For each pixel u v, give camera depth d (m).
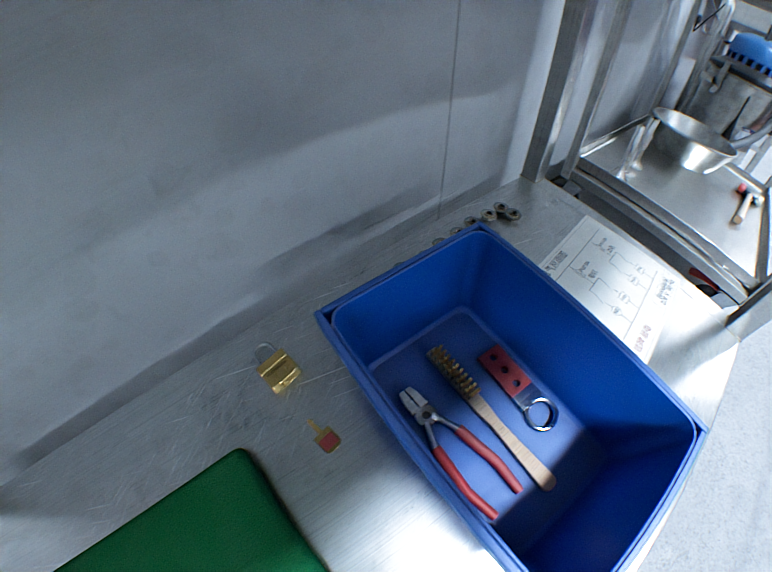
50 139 0.163
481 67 0.413
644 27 0.622
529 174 0.579
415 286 0.312
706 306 0.393
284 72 0.265
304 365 0.356
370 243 0.537
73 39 0.134
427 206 0.570
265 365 0.339
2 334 0.204
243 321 0.458
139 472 0.267
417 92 0.381
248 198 0.336
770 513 0.316
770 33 0.531
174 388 0.332
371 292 0.276
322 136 0.344
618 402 0.249
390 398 0.329
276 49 0.244
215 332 0.432
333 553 0.236
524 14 0.379
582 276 0.432
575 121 0.726
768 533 0.296
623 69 0.709
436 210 0.597
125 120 0.199
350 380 0.345
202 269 0.353
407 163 0.464
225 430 0.306
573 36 0.357
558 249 0.466
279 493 0.269
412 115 0.404
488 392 0.330
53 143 0.167
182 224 0.300
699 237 0.514
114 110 0.188
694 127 0.805
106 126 0.191
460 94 0.428
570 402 0.304
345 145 0.373
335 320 0.257
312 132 0.333
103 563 0.184
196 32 0.191
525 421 0.308
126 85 0.183
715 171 0.765
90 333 0.287
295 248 0.435
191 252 0.328
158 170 0.247
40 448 0.303
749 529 0.312
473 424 0.309
